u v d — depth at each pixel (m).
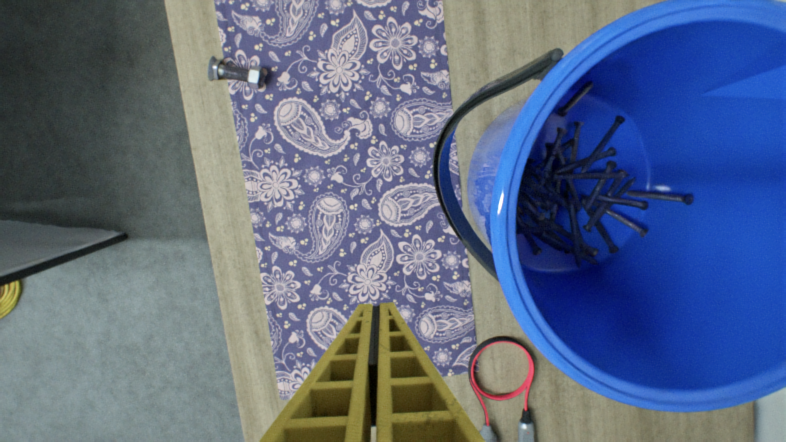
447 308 0.594
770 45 0.319
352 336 0.114
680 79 0.423
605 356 0.367
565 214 0.574
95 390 1.530
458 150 0.568
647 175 0.569
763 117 0.387
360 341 0.110
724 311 0.402
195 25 0.542
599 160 0.565
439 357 0.603
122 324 1.500
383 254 0.583
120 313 1.495
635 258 0.543
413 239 0.581
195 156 0.563
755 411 0.651
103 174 1.433
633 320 0.444
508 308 0.597
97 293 1.485
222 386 1.536
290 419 0.076
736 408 0.622
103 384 1.528
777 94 0.361
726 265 0.432
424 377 0.090
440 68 0.552
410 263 0.585
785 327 0.353
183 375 1.528
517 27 0.549
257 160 0.564
